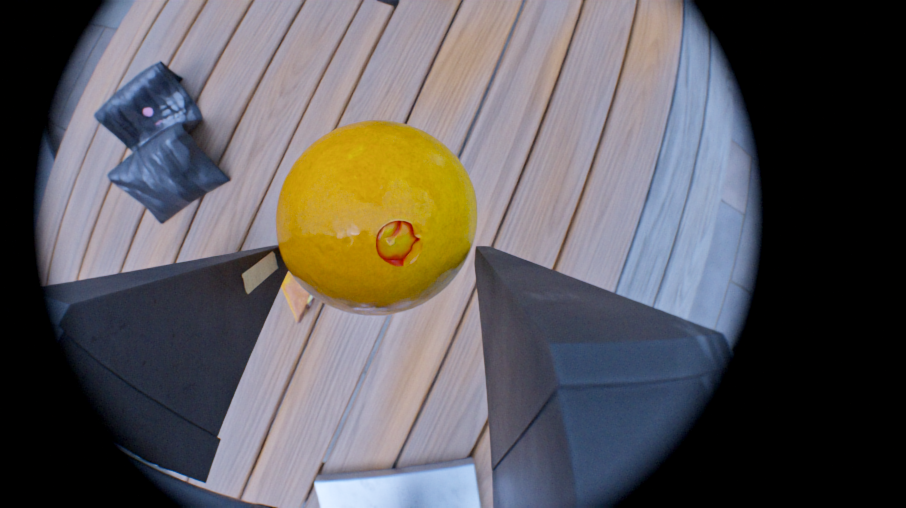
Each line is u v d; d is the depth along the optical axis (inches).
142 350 2.58
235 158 18.12
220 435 16.50
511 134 17.37
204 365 3.38
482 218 16.99
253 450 16.32
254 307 4.46
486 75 17.80
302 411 16.44
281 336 16.92
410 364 16.41
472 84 17.79
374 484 15.15
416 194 3.89
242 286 4.19
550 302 2.11
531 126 17.36
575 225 16.69
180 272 3.19
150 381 2.62
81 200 18.53
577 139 17.14
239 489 16.10
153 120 18.00
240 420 16.54
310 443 16.22
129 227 18.09
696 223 27.64
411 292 4.20
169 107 17.90
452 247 4.22
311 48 18.58
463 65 17.94
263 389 16.67
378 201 3.77
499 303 2.90
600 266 16.37
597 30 17.75
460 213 4.27
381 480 15.16
